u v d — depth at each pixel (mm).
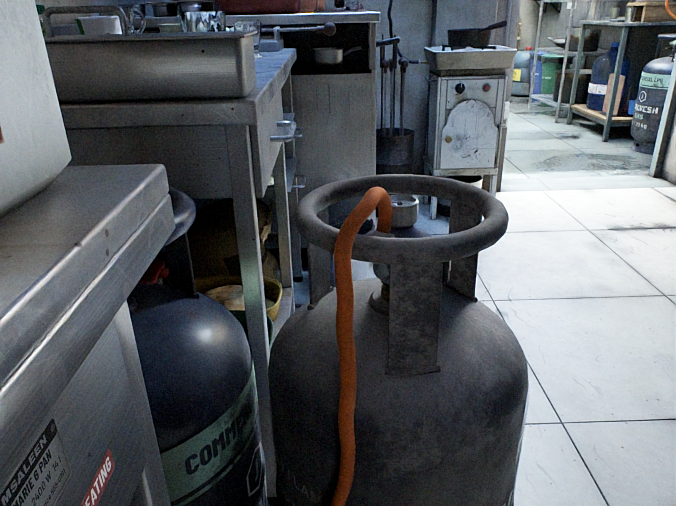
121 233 264
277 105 1139
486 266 2095
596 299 1845
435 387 560
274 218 1998
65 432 273
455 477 568
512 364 616
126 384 353
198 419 593
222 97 766
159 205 325
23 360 180
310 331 644
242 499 700
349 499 589
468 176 2683
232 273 1606
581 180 3074
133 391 380
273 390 639
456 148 2404
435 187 681
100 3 1707
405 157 2463
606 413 1334
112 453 328
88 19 1068
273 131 1046
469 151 2411
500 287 1938
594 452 1220
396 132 2593
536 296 1873
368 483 569
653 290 1893
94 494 302
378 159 2480
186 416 582
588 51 4370
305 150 1894
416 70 2649
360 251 511
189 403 587
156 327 634
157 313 658
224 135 824
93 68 745
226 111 756
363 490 576
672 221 2477
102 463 313
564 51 4531
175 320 654
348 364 464
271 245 2043
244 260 875
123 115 755
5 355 169
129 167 329
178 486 596
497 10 2544
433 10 2504
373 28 1733
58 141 283
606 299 1843
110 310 248
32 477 242
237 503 689
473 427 555
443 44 2433
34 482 243
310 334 639
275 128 1085
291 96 1729
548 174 3196
